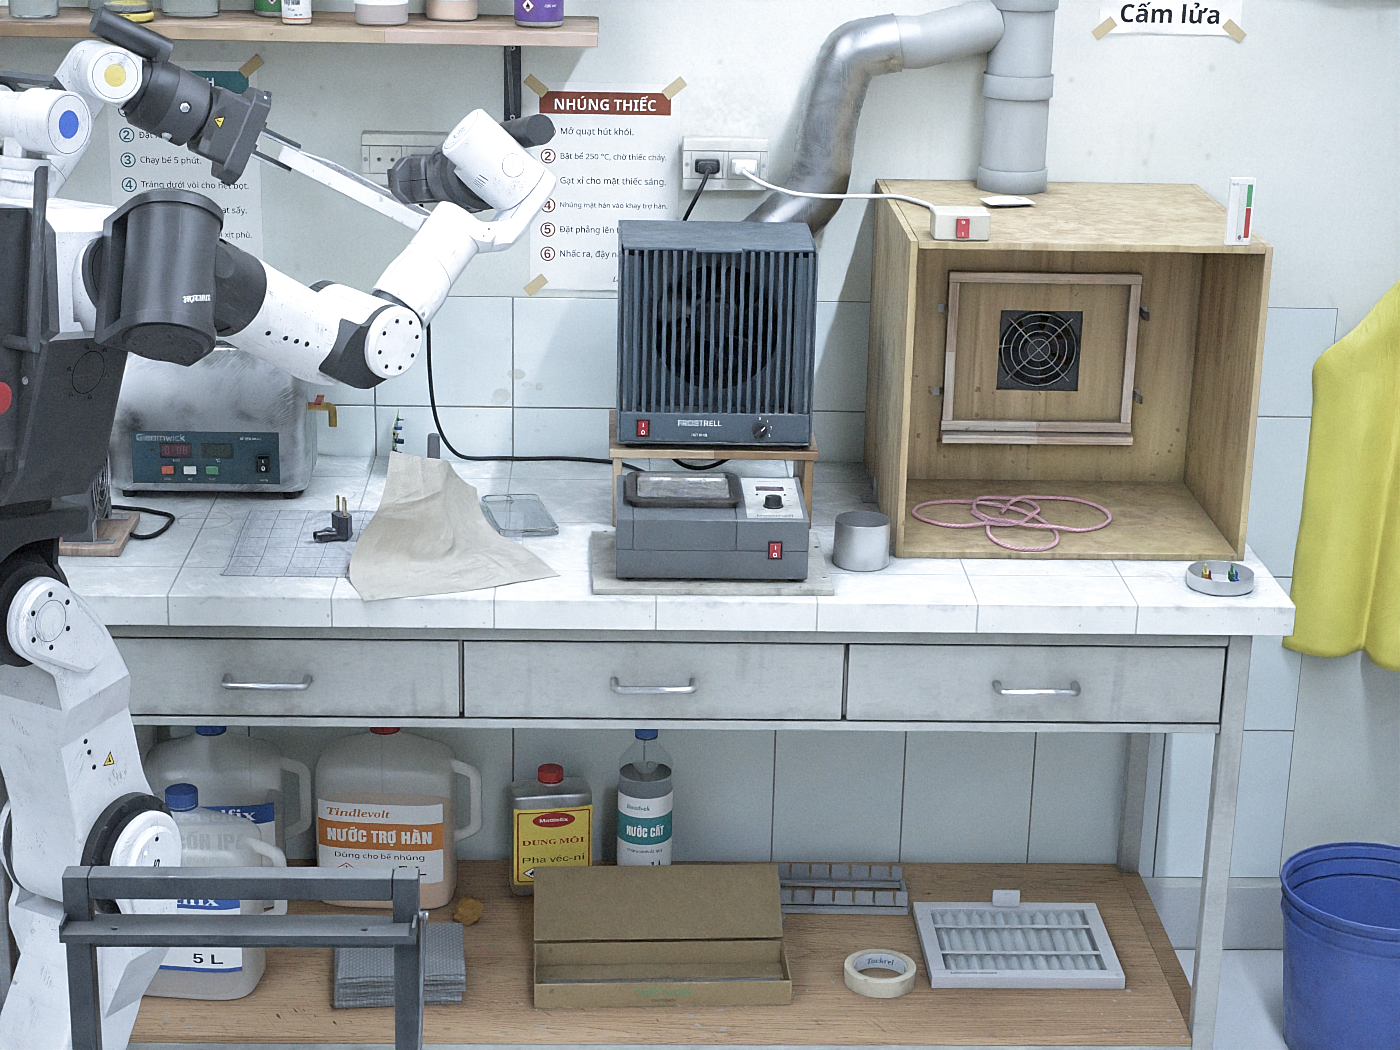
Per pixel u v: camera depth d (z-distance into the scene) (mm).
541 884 3551
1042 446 3568
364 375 2647
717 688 3178
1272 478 3722
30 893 2892
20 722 2713
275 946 2136
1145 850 3904
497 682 3165
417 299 2704
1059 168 3569
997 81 3424
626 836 3684
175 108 2991
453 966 3393
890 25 3402
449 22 3374
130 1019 2883
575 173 3547
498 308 3603
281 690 3124
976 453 3568
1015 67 3410
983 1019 3389
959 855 3896
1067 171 3571
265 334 2540
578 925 3509
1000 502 3477
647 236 3330
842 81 3412
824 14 3491
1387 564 3713
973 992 3461
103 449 2601
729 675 3173
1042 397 3546
